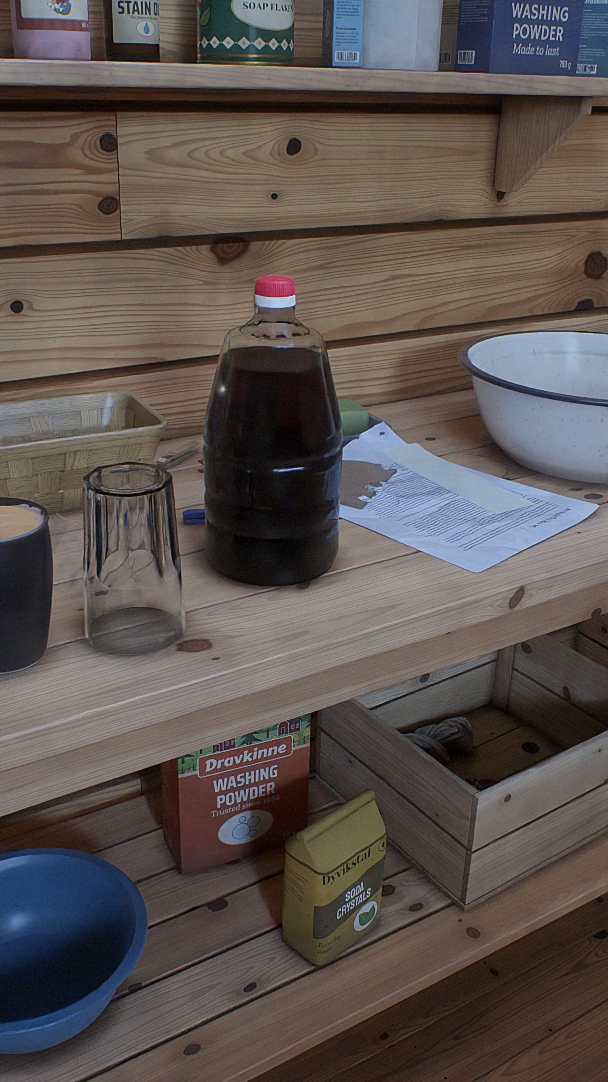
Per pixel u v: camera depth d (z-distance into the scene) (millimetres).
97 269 1114
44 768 749
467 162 1325
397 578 911
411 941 1160
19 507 764
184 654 784
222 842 1252
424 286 1361
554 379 1332
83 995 1075
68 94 1031
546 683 1481
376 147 1245
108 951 1118
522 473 1162
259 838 1275
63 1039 1001
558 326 1522
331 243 1260
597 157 1441
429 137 1280
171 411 1227
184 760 1180
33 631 744
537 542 986
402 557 951
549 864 1280
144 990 1088
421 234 1328
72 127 1045
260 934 1168
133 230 1120
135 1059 1011
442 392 1447
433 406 1387
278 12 980
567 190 1434
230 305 1217
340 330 1315
